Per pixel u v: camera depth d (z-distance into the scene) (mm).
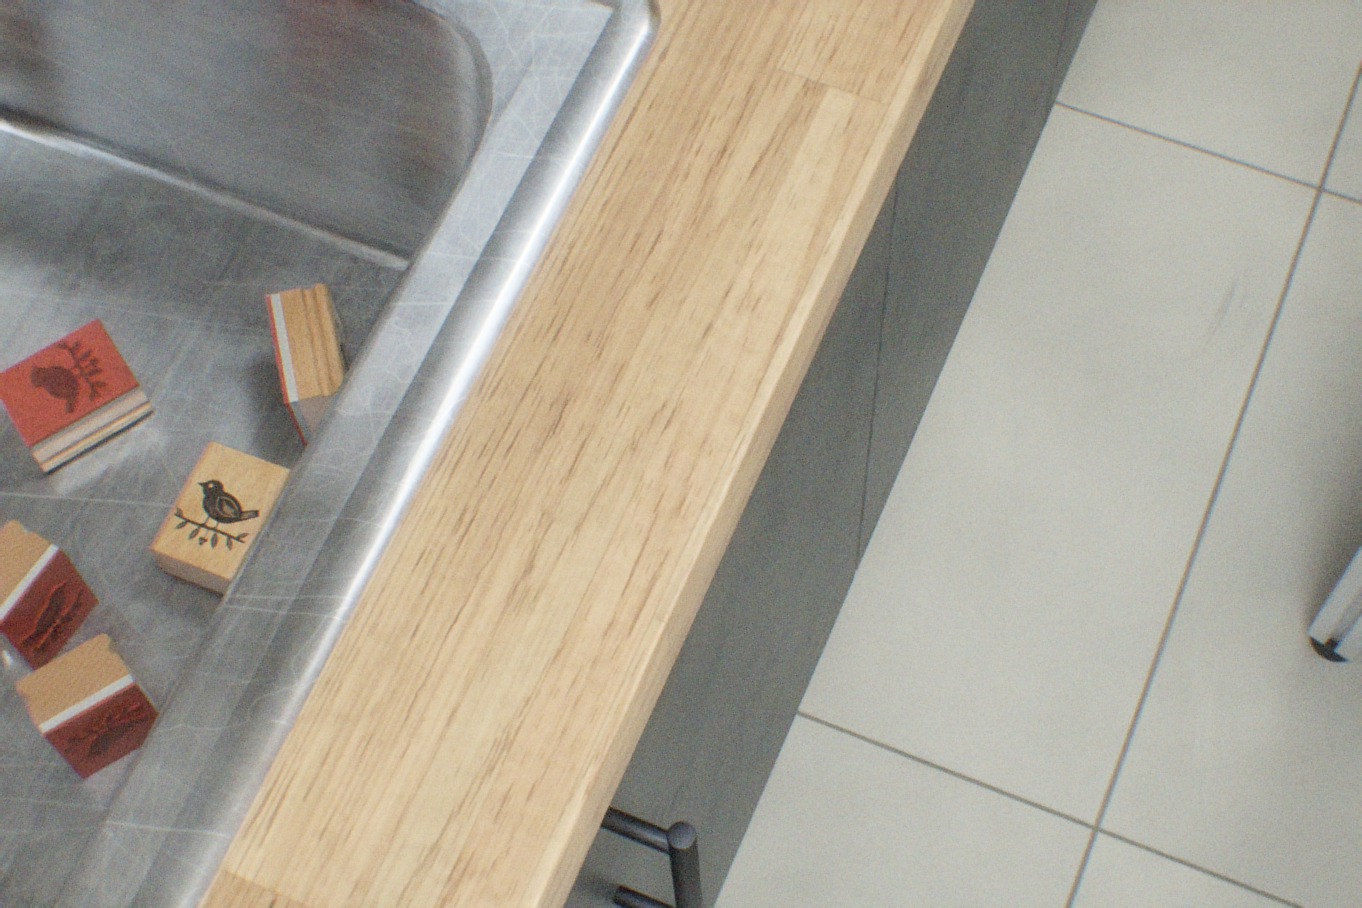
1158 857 1522
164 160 911
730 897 1522
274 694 628
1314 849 1520
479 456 664
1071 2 1490
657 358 677
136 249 905
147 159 917
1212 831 1529
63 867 786
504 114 718
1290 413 1674
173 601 832
